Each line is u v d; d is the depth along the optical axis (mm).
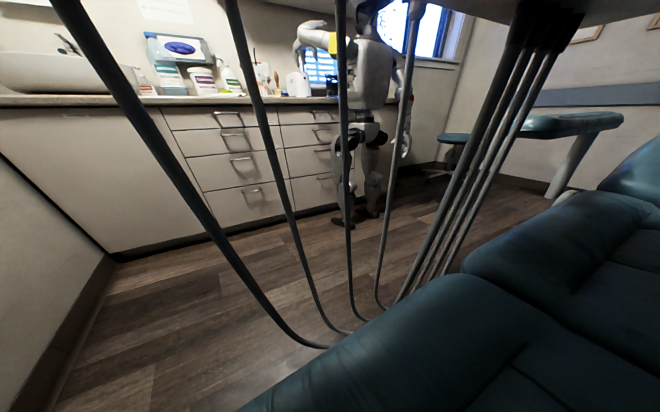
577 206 344
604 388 144
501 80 206
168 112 825
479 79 1960
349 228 339
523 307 195
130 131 803
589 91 1439
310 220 1451
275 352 659
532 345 175
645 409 133
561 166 500
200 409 535
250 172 1106
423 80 1914
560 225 291
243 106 931
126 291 899
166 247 1179
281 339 696
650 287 216
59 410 539
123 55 1025
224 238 241
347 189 292
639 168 451
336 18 183
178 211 1043
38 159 732
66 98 676
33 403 519
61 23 899
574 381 150
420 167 2576
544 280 217
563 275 226
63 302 706
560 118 293
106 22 950
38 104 657
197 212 210
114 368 626
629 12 202
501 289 217
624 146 1415
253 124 989
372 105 941
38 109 674
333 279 939
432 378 158
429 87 1989
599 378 149
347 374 166
